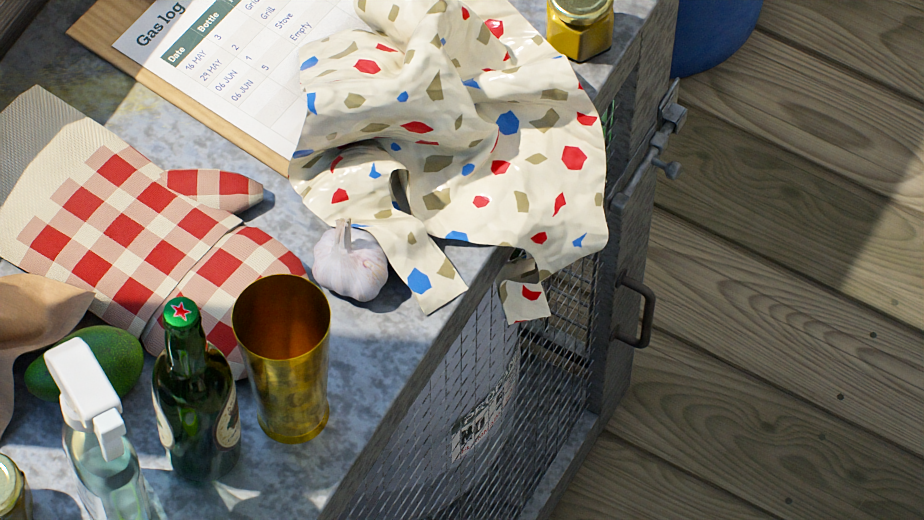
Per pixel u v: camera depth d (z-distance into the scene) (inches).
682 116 90.40
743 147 116.34
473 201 77.15
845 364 110.67
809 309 112.05
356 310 75.46
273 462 72.93
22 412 73.68
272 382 69.50
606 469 108.09
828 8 120.32
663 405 109.63
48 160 76.74
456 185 77.22
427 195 77.25
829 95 117.82
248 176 77.81
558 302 112.18
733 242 113.88
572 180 78.22
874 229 114.16
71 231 75.55
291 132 78.38
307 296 70.05
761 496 107.45
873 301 112.28
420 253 75.55
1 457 70.28
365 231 75.01
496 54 78.76
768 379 110.29
